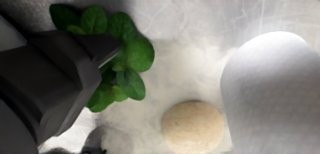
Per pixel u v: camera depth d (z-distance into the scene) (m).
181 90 0.295
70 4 0.214
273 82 0.177
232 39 0.241
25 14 0.222
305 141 0.130
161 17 0.224
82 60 0.157
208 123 0.294
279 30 0.233
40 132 0.154
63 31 0.158
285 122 0.147
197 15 0.222
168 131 0.307
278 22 0.227
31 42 0.152
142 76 0.278
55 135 0.218
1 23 0.212
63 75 0.158
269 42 0.219
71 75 0.161
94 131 0.342
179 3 0.214
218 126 0.305
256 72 0.200
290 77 0.171
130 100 0.309
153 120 0.340
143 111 0.326
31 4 0.215
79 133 0.366
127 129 0.357
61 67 0.159
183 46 0.247
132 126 0.351
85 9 0.218
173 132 0.303
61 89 0.152
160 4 0.214
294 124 0.142
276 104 0.162
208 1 0.212
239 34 0.237
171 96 0.303
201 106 0.295
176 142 0.317
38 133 0.153
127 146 0.349
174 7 0.216
